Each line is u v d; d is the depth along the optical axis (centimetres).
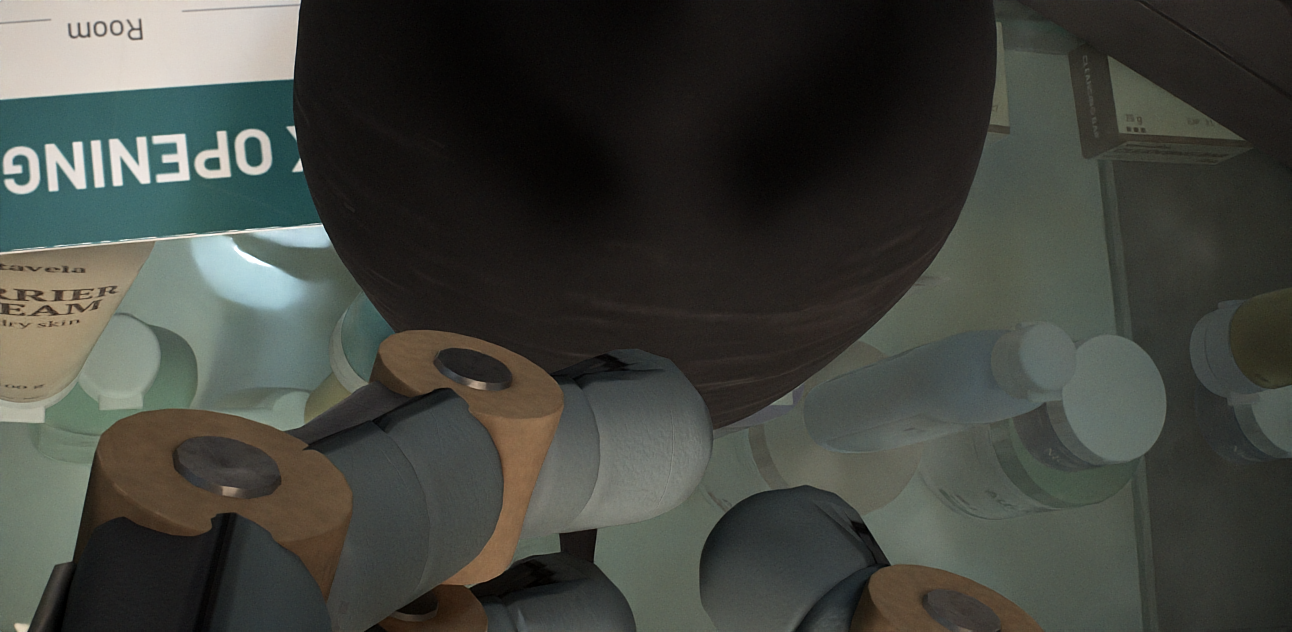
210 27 24.3
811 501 14.0
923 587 13.1
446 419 11.1
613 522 13.0
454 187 18.0
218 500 9.0
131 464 9.1
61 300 36.2
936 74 18.3
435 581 11.0
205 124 24.1
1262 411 80.8
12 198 22.9
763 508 14.0
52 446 61.5
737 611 13.7
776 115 17.4
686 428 13.0
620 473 12.5
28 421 44.3
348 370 46.5
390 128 18.2
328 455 10.0
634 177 17.5
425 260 18.8
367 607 10.1
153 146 23.7
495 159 17.7
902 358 69.4
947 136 18.8
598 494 12.5
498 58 17.3
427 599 12.6
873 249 18.9
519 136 17.5
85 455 62.7
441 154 18.0
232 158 24.1
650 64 17.0
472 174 17.9
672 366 13.5
